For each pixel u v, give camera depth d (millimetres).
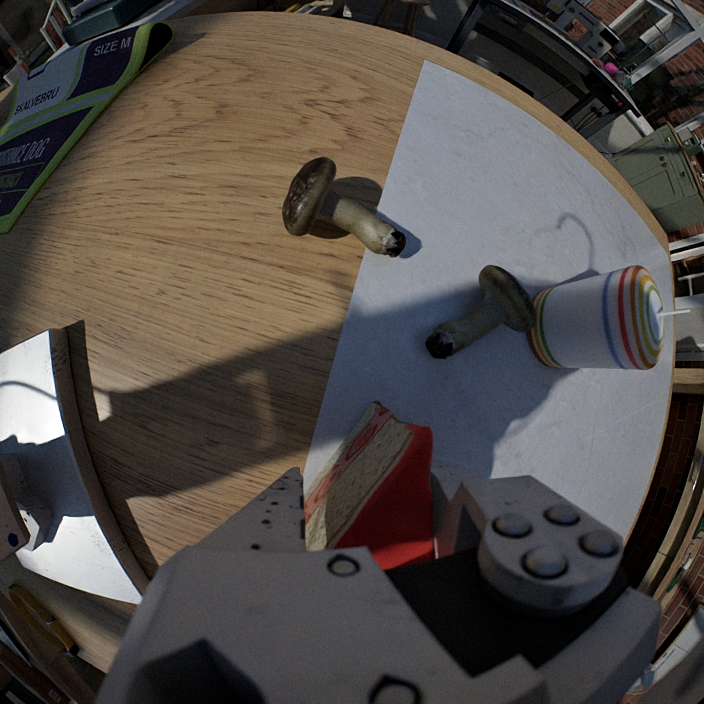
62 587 77
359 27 138
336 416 125
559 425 149
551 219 155
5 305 85
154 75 107
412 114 139
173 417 112
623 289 79
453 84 148
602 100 754
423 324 133
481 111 150
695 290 1742
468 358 137
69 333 100
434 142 140
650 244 194
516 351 143
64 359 94
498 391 140
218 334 117
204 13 276
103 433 103
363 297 129
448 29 996
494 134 150
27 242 90
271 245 123
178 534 108
